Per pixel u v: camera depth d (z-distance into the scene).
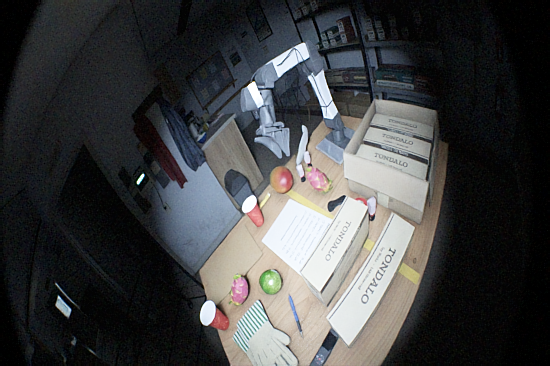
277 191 0.858
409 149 0.461
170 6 1.736
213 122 2.531
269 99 0.580
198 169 1.889
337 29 1.580
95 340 2.577
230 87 4.024
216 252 0.899
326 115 0.766
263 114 0.588
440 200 0.389
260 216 0.818
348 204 0.493
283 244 0.703
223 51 3.635
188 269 2.107
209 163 2.093
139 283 2.069
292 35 2.286
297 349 0.437
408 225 0.352
